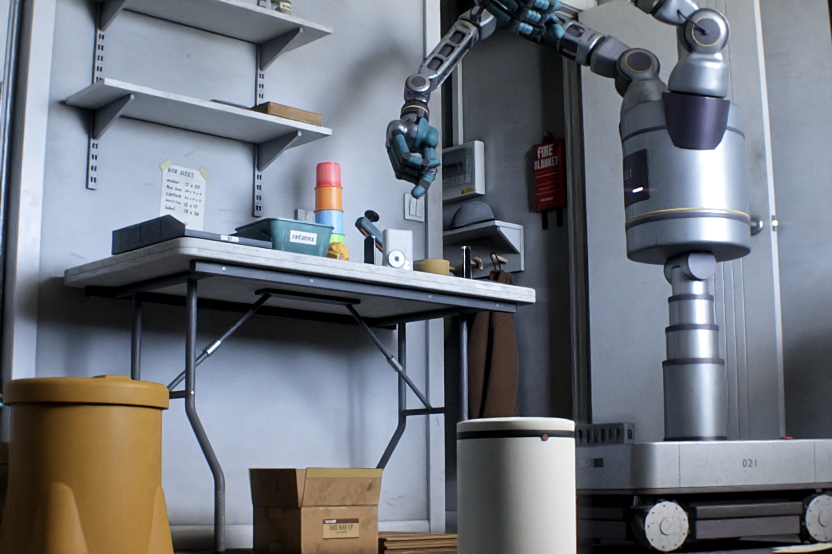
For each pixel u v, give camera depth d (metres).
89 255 3.344
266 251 2.953
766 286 4.169
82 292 3.315
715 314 4.315
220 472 2.832
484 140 5.443
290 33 3.712
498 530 1.698
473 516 1.725
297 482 3.010
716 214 3.290
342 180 3.994
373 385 3.972
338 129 4.010
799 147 4.269
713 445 3.071
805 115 4.263
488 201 5.384
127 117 3.480
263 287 3.275
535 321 5.108
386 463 3.794
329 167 3.513
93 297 3.253
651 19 4.661
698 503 3.080
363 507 3.147
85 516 2.448
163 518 2.582
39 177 3.249
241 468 3.590
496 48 5.449
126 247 3.003
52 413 2.480
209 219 3.628
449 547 3.381
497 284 3.479
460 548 1.748
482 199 5.412
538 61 5.253
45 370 3.210
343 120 4.030
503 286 3.492
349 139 4.037
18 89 3.297
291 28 3.688
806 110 4.262
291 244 3.052
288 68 3.901
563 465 1.733
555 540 1.704
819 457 3.162
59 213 3.297
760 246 4.204
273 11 3.587
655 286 4.521
